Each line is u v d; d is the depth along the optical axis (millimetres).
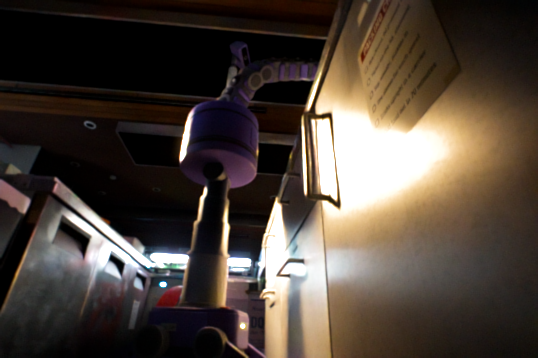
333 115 571
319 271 594
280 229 1213
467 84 225
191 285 1002
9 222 1079
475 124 214
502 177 189
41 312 1271
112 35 2659
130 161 5175
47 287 1300
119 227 8230
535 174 167
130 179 5784
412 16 309
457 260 222
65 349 1474
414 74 297
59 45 2776
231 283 3559
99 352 1855
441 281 238
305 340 669
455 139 233
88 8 2534
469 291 209
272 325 1256
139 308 2575
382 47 375
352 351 404
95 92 3689
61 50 2825
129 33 2634
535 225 165
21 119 4256
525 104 176
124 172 5541
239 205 6701
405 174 302
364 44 436
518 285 173
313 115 648
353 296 414
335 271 497
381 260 340
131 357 851
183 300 996
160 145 4181
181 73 3013
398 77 329
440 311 237
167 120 4115
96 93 3567
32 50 2839
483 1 214
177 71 2992
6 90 3505
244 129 1247
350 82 487
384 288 329
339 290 472
